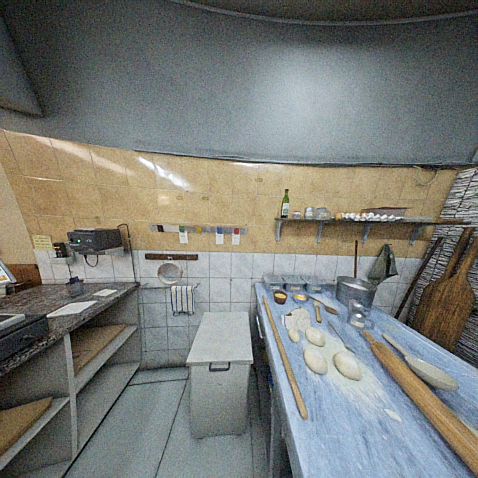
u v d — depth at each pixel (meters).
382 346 0.637
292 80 0.990
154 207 1.094
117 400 1.190
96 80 0.942
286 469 0.807
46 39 0.909
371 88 1.031
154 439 1.008
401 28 0.987
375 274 1.252
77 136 0.989
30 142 0.988
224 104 0.991
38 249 1.112
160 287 1.146
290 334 0.696
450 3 0.953
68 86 0.944
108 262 1.160
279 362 0.590
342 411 0.472
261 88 0.987
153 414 1.107
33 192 1.041
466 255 1.075
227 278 1.247
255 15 0.918
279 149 1.064
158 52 0.929
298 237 1.209
